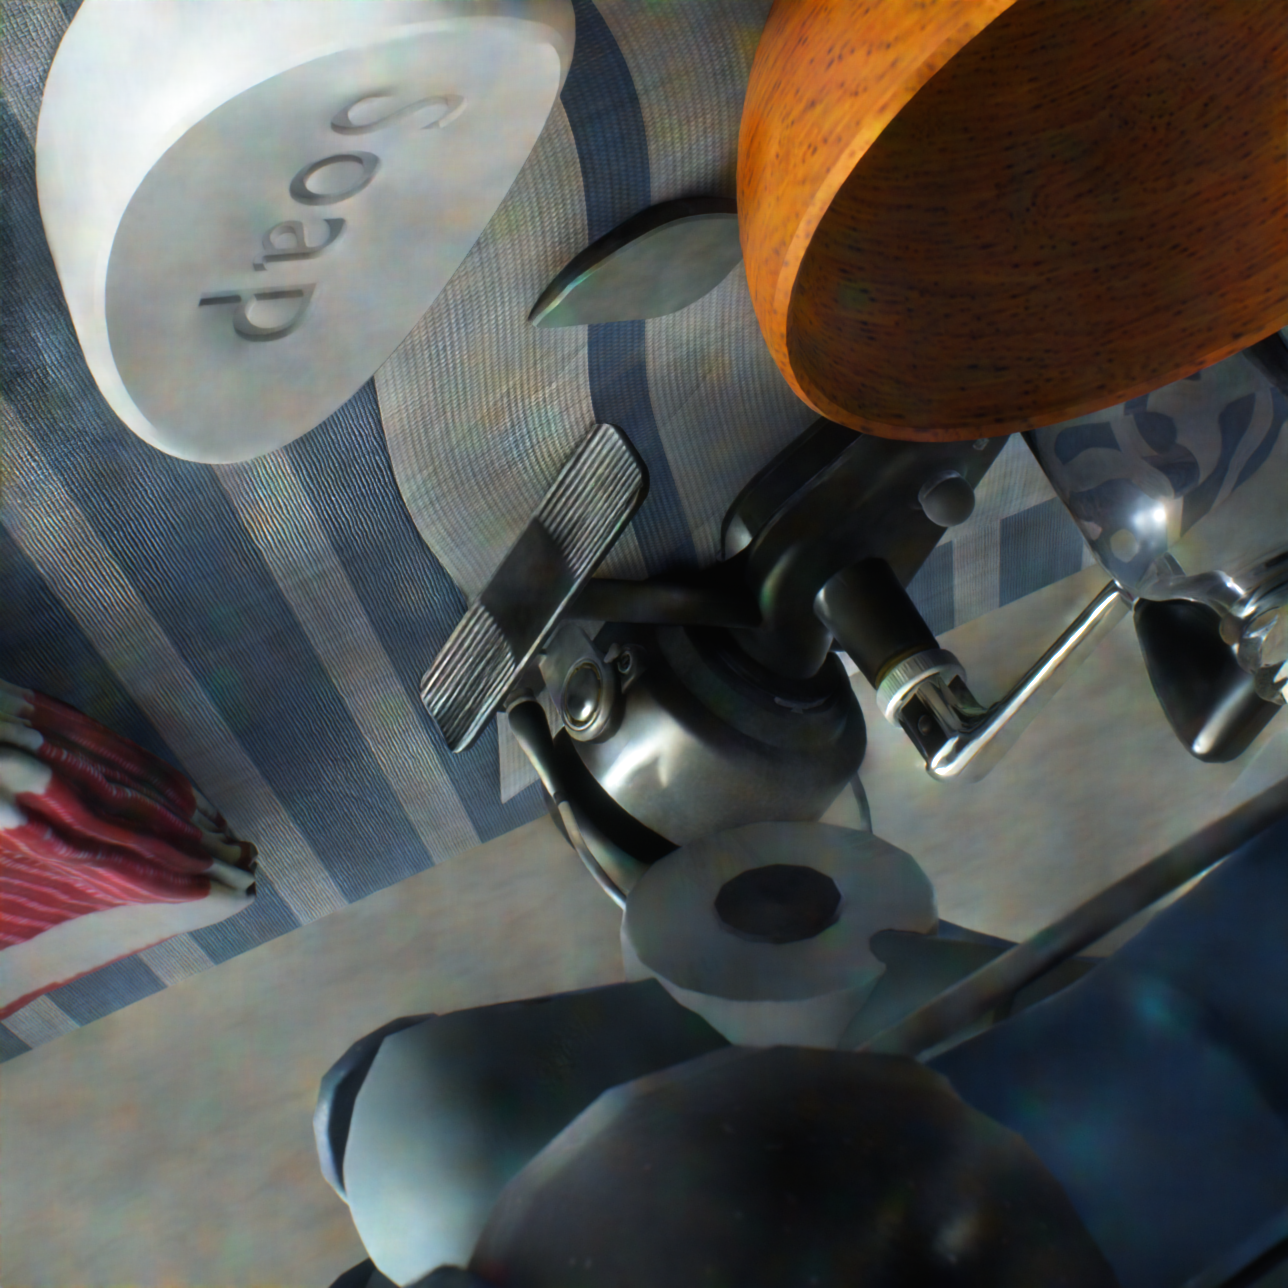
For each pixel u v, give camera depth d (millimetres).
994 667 632
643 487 427
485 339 409
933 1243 133
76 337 369
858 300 364
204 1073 608
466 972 612
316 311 336
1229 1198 143
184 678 462
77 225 313
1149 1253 140
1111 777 616
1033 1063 148
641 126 382
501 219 386
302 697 487
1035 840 612
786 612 475
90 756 449
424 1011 609
